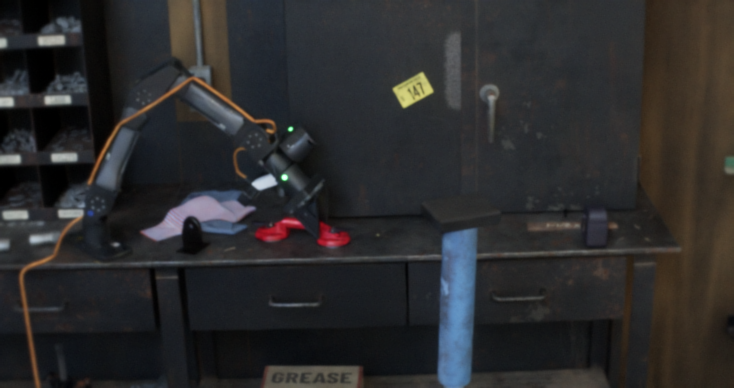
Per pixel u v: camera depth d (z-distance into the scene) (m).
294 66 2.587
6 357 3.160
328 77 2.596
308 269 2.580
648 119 2.925
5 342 3.143
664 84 2.893
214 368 3.137
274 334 3.131
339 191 2.690
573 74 2.593
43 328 2.633
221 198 2.834
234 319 2.624
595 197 2.695
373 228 2.656
